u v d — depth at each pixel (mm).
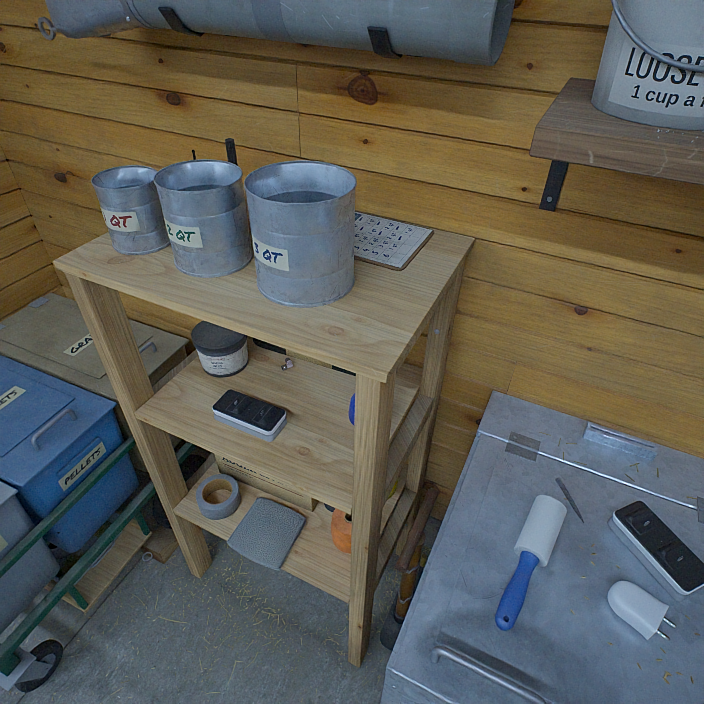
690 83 497
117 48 1038
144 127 1140
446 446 1317
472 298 1010
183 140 1103
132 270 818
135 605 1501
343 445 1001
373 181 955
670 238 784
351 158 947
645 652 702
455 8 597
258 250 717
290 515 1279
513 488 906
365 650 1385
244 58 925
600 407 1026
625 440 965
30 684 1290
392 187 945
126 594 1526
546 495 895
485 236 919
